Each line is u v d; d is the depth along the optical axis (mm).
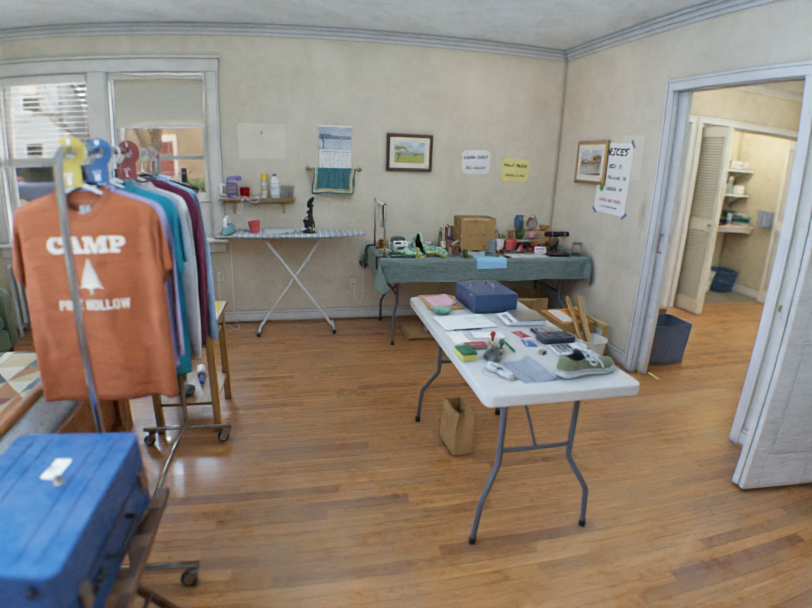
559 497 2206
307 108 3980
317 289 4467
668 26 2998
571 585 1712
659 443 2657
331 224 4314
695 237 5053
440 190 4427
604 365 1780
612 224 3794
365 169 4231
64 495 1041
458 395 3164
